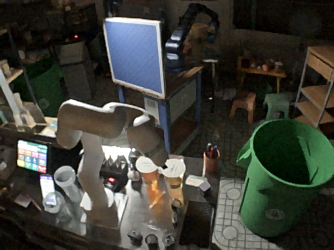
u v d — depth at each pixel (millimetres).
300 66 3431
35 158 1124
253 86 3489
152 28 1527
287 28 3887
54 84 2764
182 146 2414
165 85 1792
